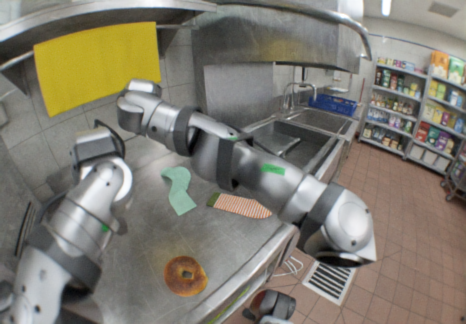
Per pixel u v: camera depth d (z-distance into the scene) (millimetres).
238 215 470
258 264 310
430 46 1188
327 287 848
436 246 766
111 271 285
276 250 344
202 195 546
